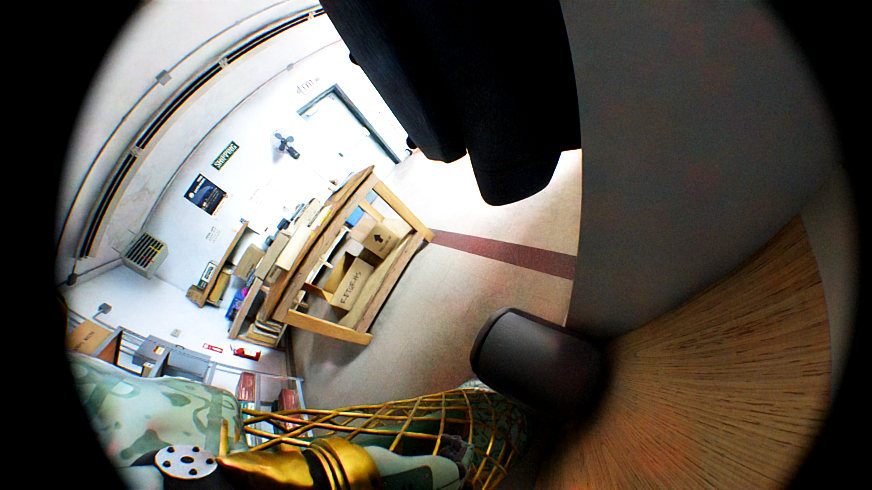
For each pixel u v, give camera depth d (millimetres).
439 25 65
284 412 189
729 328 64
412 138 168
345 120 2832
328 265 2501
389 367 1100
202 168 1247
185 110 582
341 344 1482
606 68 52
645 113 57
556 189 1212
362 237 1348
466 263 1265
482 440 518
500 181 157
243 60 802
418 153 3511
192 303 1270
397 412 891
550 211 1140
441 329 1078
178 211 1098
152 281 818
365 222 1500
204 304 1456
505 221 1294
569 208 1076
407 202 2334
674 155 62
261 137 1766
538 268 981
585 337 404
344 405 1085
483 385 641
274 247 972
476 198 1617
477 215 1482
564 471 244
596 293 251
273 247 968
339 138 2865
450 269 1309
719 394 51
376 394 1024
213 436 65
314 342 1759
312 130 2309
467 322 1021
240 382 921
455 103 109
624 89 55
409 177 2883
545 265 969
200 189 1292
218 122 1193
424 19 63
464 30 70
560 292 851
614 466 120
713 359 70
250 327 1797
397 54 79
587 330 478
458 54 79
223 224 1644
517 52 92
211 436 63
